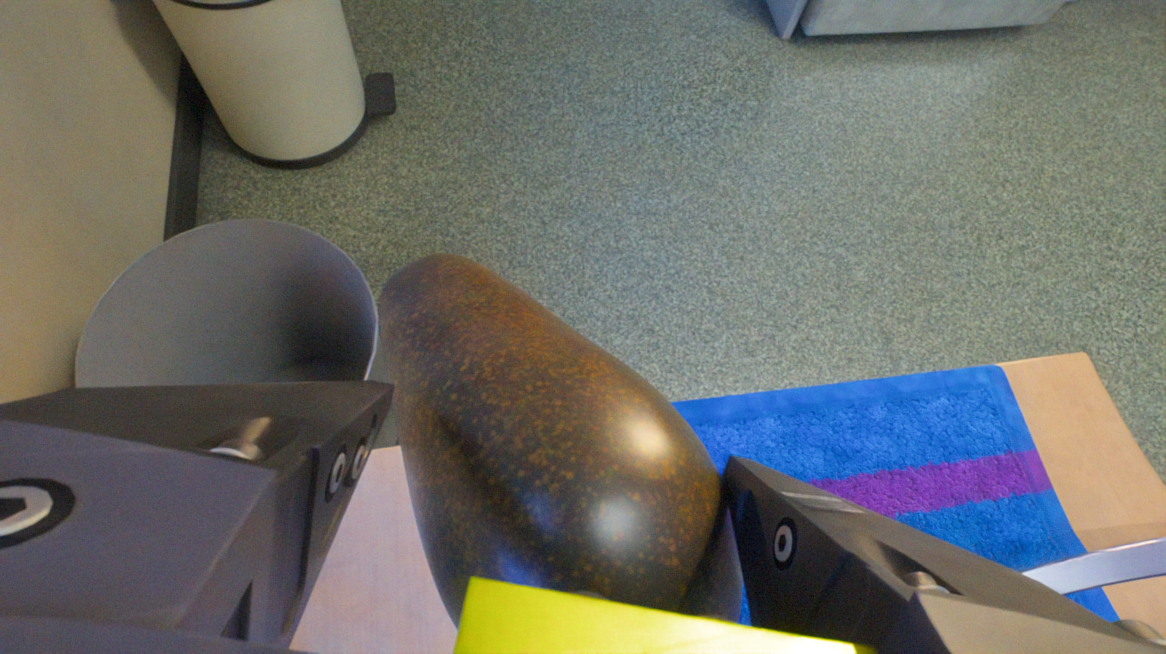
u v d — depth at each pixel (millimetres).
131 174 947
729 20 1437
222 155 1188
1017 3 1386
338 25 1039
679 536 119
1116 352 1179
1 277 674
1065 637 75
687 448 131
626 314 1127
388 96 1218
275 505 70
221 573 58
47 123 777
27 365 691
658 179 1248
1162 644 85
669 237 1197
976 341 1163
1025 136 1375
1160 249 1280
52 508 57
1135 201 1325
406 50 1325
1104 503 279
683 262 1178
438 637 238
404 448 143
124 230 910
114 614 50
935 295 1195
